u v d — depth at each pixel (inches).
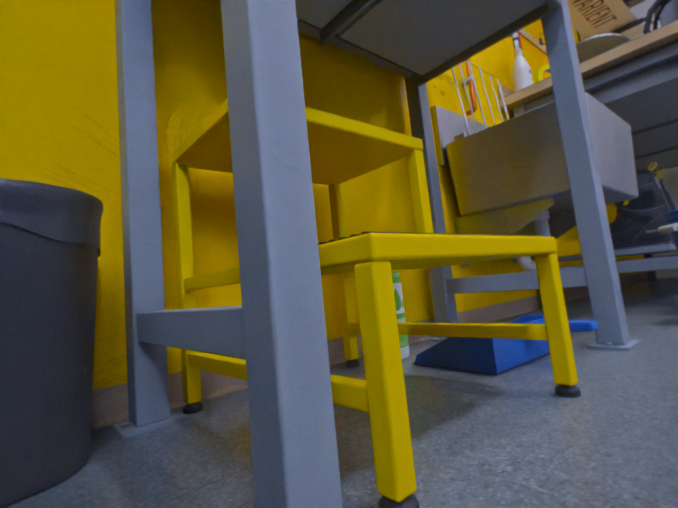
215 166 26.05
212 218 28.00
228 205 28.98
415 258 12.60
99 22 25.06
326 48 38.50
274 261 10.19
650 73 51.10
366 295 11.45
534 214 41.37
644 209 57.32
